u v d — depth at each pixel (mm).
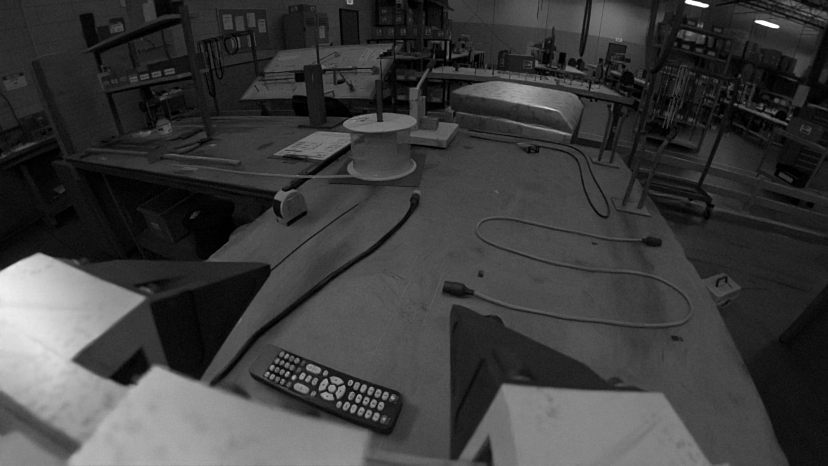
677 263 525
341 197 736
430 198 732
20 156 1699
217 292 81
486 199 732
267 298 459
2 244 1886
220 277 84
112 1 2474
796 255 1844
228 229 1501
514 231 620
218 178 850
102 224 1584
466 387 76
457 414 79
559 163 951
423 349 391
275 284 486
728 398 285
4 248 1834
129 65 1509
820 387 872
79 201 1507
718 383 306
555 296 467
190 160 985
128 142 1336
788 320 1292
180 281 73
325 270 516
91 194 1451
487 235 608
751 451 224
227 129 1346
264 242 582
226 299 87
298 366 340
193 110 3660
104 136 1479
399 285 491
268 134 1220
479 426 59
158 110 3150
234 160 940
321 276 503
